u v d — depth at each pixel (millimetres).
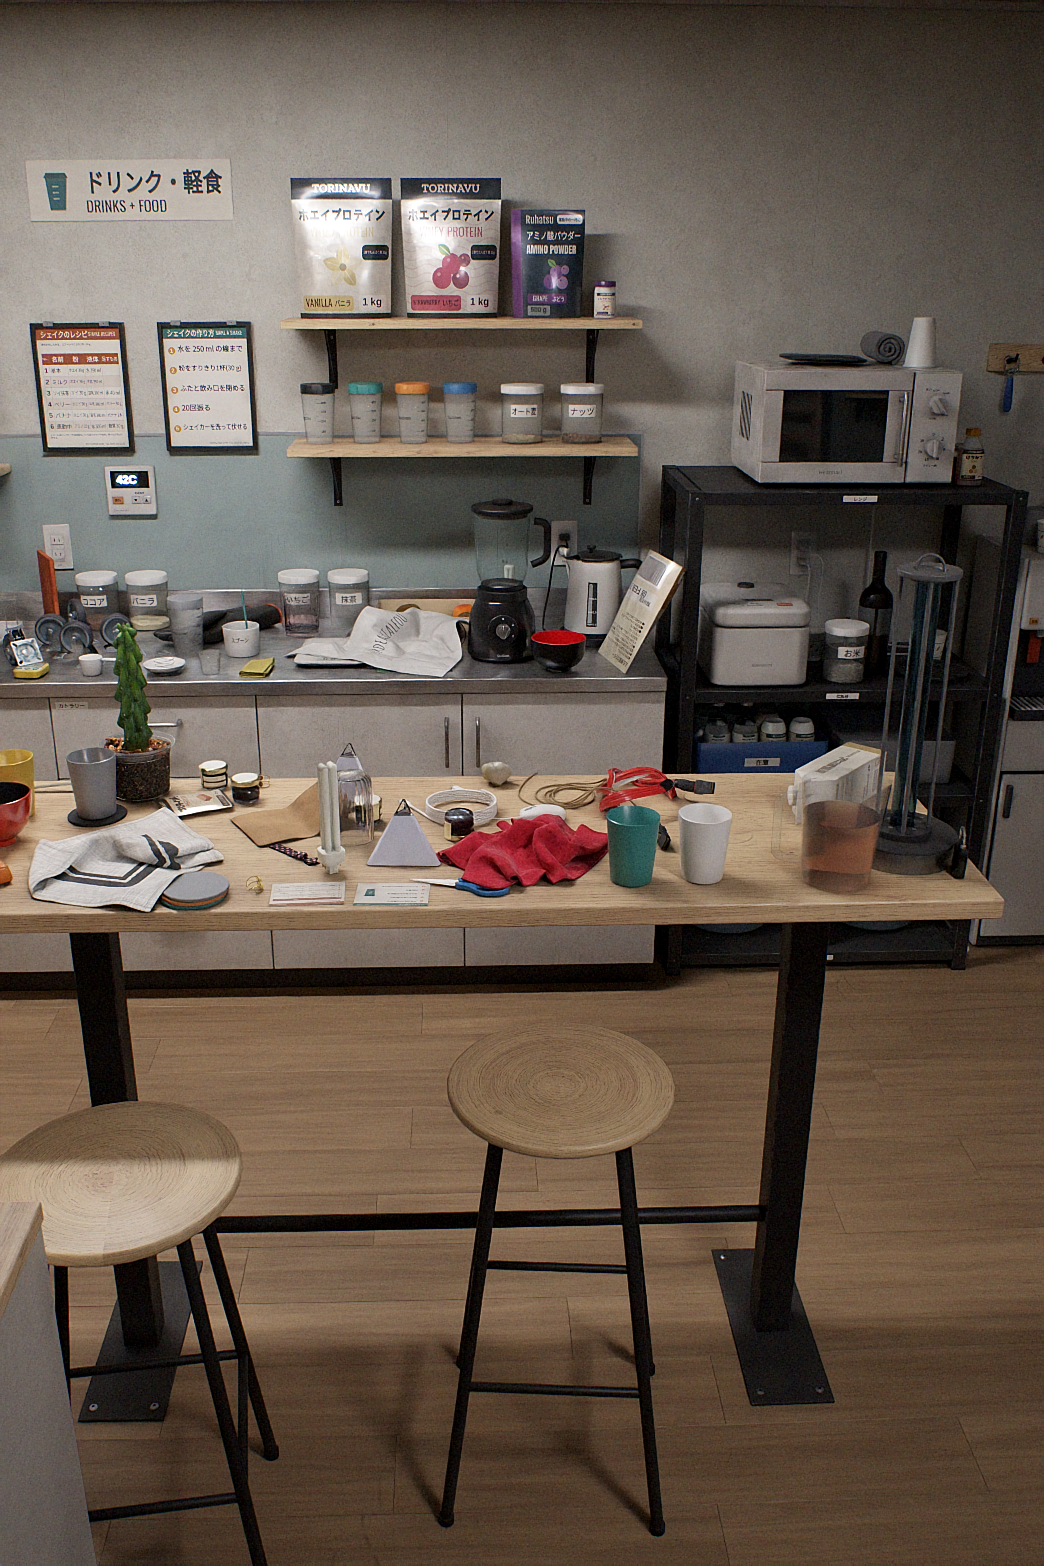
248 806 2142
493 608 3231
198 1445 2137
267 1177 2777
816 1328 2379
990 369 3507
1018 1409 2203
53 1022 3343
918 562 1820
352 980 3509
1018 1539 1972
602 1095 1870
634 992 3489
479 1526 2000
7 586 3634
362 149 3284
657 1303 2439
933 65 3259
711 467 3511
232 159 3281
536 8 3187
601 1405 2217
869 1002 3440
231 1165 1722
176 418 3485
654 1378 2272
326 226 3216
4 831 1961
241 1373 1959
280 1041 3266
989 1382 2258
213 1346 1699
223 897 1828
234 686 3135
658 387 3510
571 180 3325
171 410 3477
